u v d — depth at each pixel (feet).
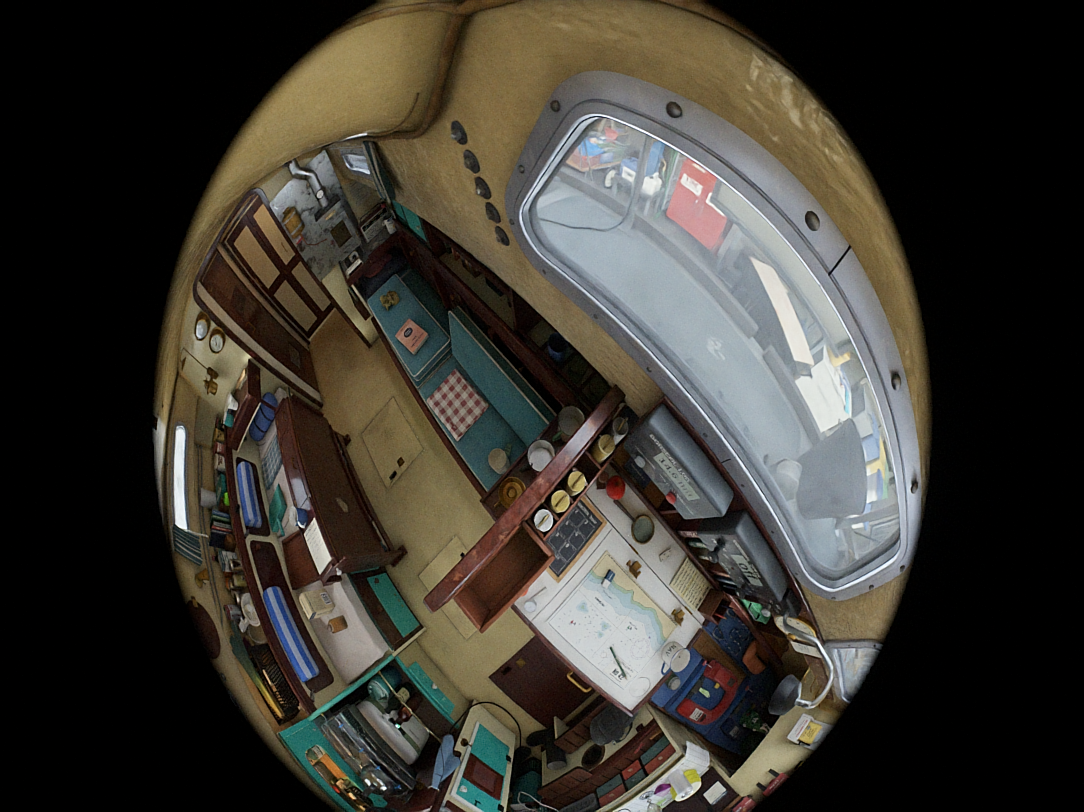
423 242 3.300
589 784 1.885
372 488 5.147
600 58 0.227
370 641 2.681
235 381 2.619
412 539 4.865
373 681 2.517
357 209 3.493
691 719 2.238
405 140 0.998
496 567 1.762
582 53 0.232
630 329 0.990
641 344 0.976
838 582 0.422
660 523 2.558
